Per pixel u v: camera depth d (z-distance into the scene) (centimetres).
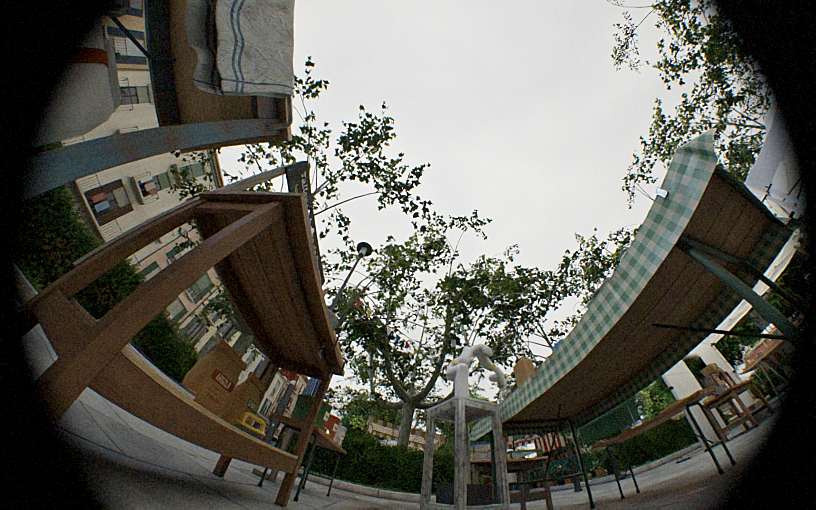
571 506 93.0
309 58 349.4
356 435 350.8
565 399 102.8
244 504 39.6
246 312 88.7
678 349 63.4
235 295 80.9
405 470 281.0
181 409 26.1
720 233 35.3
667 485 53.8
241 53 20.1
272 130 40.9
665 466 144.3
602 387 93.7
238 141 45.4
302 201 58.3
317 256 169.4
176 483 27.3
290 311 88.5
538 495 104.4
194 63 31.8
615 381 89.5
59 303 13.7
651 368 76.5
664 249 35.5
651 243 39.8
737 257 37.3
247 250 71.1
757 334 20.2
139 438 37.4
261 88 26.8
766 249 27.8
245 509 36.1
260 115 36.4
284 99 39.4
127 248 32.9
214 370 59.0
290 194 57.6
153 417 19.8
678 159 30.2
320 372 116.3
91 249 90.8
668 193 34.3
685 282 47.8
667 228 34.9
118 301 116.2
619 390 93.5
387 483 261.5
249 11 17.4
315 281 75.3
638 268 43.5
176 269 27.3
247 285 83.0
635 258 45.0
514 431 137.4
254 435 58.5
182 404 26.6
